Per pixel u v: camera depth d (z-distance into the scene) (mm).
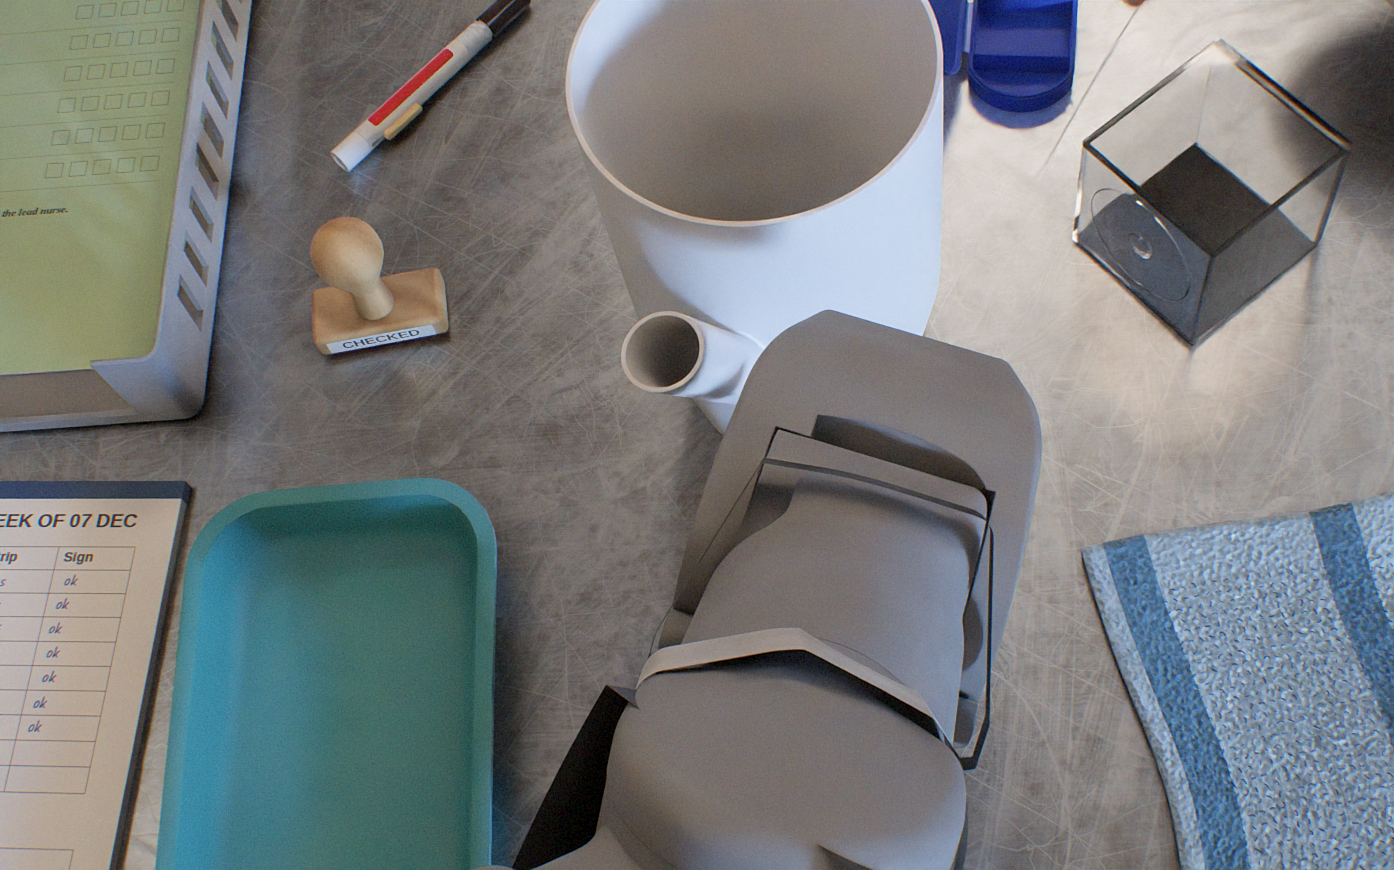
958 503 457
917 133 605
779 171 785
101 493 829
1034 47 881
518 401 832
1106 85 868
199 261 884
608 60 671
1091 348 807
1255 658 732
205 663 769
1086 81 870
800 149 773
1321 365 789
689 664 348
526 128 900
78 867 752
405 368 847
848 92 728
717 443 809
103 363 792
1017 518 466
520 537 801
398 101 901
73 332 873
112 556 815
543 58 918
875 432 486
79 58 949
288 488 827
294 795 757
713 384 586
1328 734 715
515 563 796
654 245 629
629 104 701
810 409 484
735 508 461
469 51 914
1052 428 792
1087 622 751
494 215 879
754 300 641
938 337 819
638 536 794
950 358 526
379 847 743
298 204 897
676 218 603
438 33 934
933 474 489
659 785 311
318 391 847
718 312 654
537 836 342
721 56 717
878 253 638
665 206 767
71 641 798
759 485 453
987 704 449
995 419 494
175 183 830
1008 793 724
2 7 972
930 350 529
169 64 940
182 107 926
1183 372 796
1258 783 710
